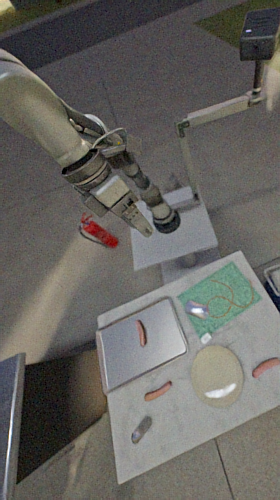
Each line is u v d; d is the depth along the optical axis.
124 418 0.575
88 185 0.229
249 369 0.574
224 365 0.585
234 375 0.566
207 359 0.600
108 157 0.418
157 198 0.724
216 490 0.928
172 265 1.533
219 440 1.009
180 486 0.957
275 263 1.395
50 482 1.058
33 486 1.063
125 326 0.703
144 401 0.585
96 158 0.217
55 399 0.852
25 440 0.689
